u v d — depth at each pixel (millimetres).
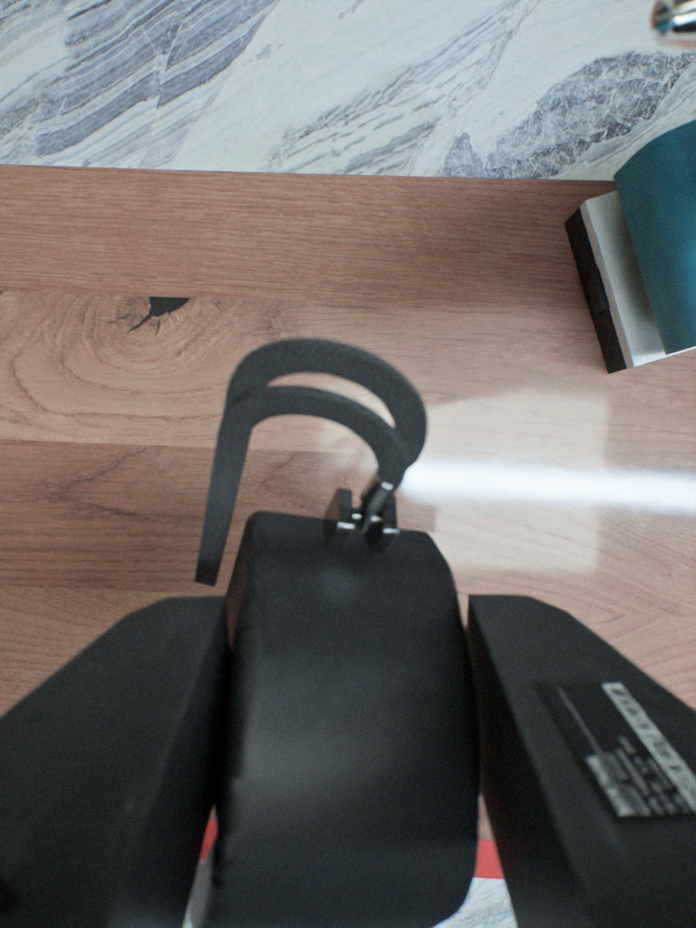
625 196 224
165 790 65
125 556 285
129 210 281
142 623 91
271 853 75
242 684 82
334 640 88
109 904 51
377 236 278
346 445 280
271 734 79
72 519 285
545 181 275
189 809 75
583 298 276
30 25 283
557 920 57
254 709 80
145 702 74
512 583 280
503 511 279
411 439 80
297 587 92
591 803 60
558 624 89
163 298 281
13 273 283
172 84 282
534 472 278
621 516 277
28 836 57
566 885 55
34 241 282
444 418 279
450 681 89
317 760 79
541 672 79
